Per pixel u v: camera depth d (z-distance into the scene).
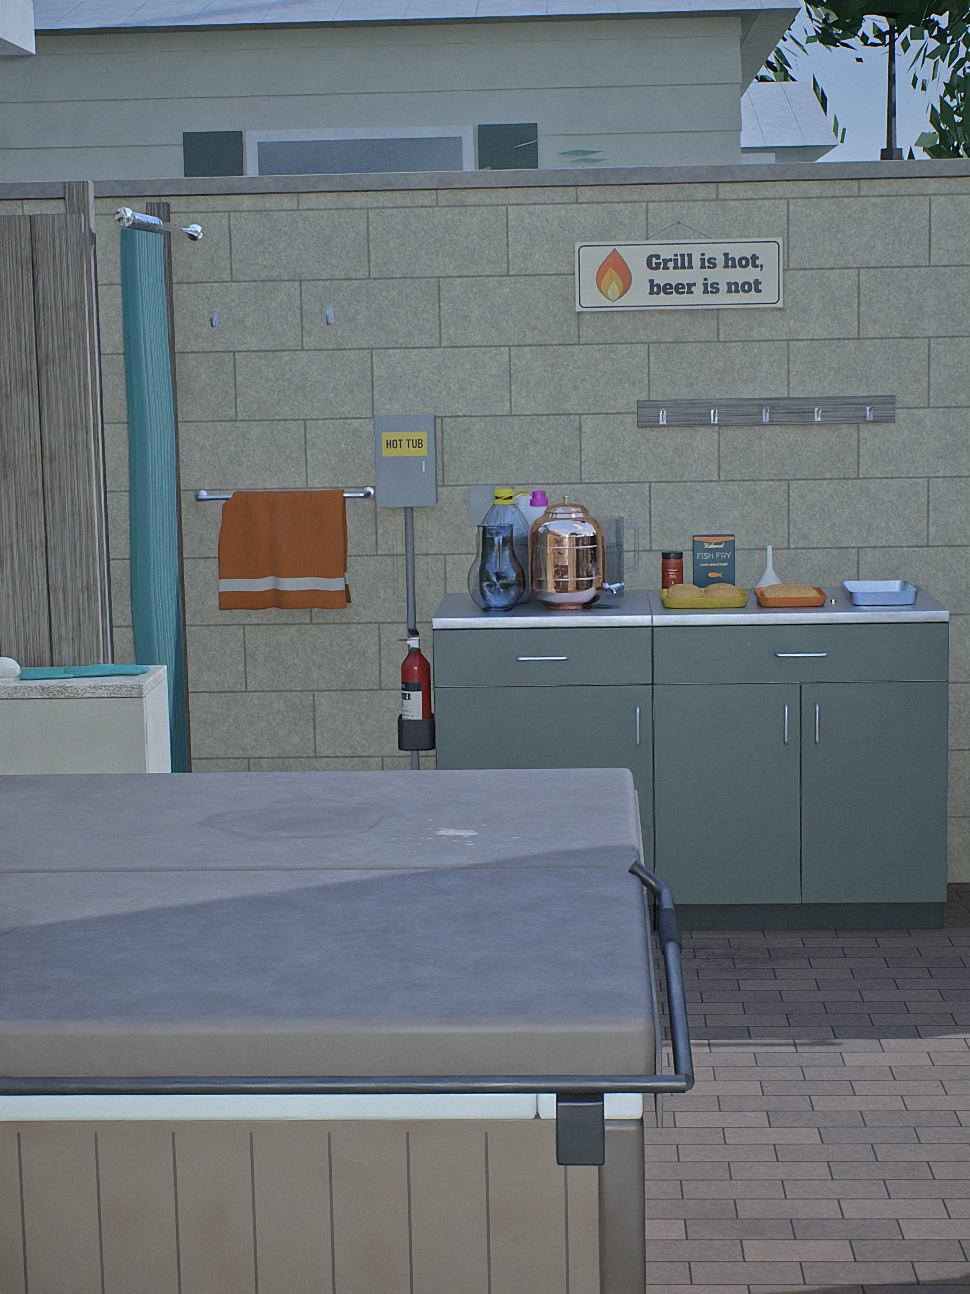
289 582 6.774
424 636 6.865
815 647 6.226
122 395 6.808
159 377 6.000
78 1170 2.949
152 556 5.856
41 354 5.680
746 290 6.656
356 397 6.774
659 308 6.676
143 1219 2.954
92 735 5.500
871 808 6.282
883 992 5.799
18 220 5.636
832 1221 4.342
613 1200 2.908
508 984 3.014
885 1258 4.166
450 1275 2.944
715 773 6.290
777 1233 4.290
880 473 6.728
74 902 3.495
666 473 6.760
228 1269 2.958
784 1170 4.606
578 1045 2.861
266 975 3.080
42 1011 2.938
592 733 6.291
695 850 6.323
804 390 6.705
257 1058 2.885
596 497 6.780
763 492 6.753
